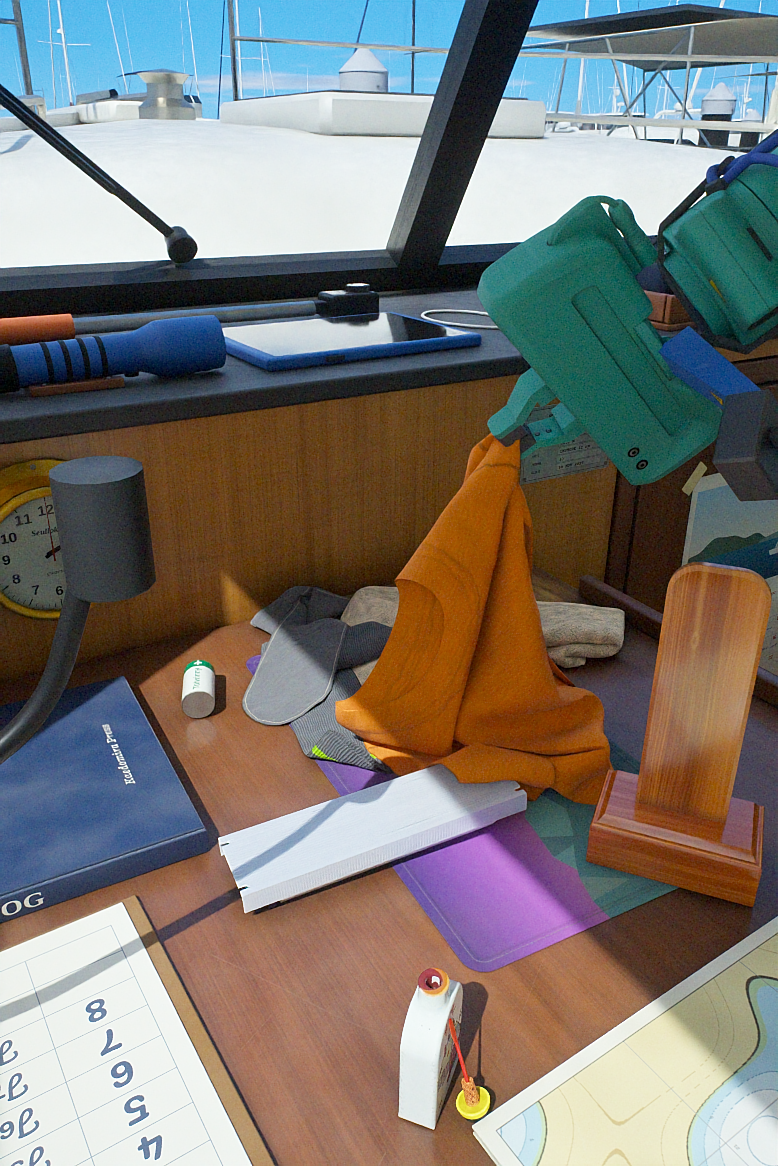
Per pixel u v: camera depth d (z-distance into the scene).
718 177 0.529
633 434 0.585
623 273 0.495
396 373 0.850
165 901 0.540
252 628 0.849
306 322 1.012
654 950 0.509
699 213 0.454
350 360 0.881
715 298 0.499
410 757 0.662
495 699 0.623
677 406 0.580
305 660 0.762
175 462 0.774
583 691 0.661
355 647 0.764
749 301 0.455
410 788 0.592
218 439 0.786
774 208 0.482
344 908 0.536
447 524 0.589
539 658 0.607
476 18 1.049
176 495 0.785
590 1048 0.447
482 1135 0.407
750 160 0.494
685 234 0.461
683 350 0.513
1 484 0.698
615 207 0.483
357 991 0.483
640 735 0.697
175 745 0.681
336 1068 0.442
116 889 0.548
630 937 0.517
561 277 0.487
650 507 1.106
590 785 0.628
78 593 0.321
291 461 0.831
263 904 0.524
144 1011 0.465
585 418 0.566
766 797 0.631
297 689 0.736
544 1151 0.401
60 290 1.089
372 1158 0.403
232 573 0.843
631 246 0.501
